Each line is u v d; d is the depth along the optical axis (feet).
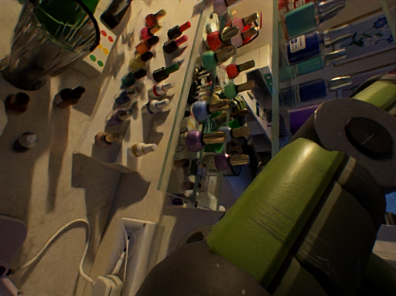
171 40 1.888
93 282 1.032
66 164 1.316
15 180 1.099
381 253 0.614
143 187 1.427
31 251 1.121
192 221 1.064
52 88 1.298
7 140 1.090
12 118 1.118
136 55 1.649
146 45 1.750
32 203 1.148
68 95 1.200
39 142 1.208
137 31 1.837
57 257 1.218
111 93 1.542
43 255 1.163
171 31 1.979
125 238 1.111
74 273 1.283
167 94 1.793
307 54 0.873
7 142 1.089
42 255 1.159
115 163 1.402
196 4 2.132
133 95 1.456
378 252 0.618
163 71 1.706
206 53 1.251
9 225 0.921
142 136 1.605
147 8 2.119
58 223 1.242
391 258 0.598
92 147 1.374
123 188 1.567
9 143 1.096
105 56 1.478
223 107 1.039
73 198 1.327
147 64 1.805
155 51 1.843
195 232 0.211
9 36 1.147
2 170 1.061
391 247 0.607
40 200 1.180
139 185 1.464
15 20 1.178
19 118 1.143
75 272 1.289
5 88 1.107
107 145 1.374
